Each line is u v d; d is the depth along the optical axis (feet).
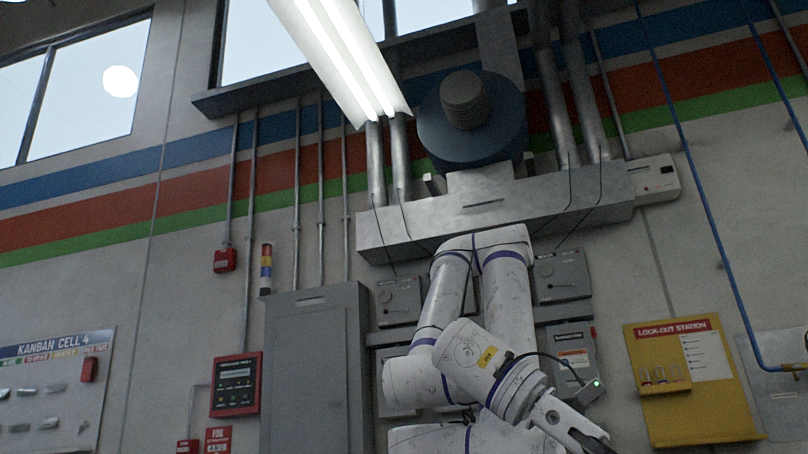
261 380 8.925
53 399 10.216
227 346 9.570
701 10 9.356
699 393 7.100
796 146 7.984
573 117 9.286
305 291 8.971
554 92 8.918
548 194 8.022
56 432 9.899
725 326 7.335
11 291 11.758
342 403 7.976
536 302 8.233
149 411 9.527
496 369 2.730
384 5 10.967
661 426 7.083
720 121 8.481
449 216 8.374
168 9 14.133
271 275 9.882
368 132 9.777
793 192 7.745
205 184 11.266
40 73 14.935
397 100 9.097
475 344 2.830
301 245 9.943
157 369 9.824
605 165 7.931
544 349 7.928
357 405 7.943
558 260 8.220
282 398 8.294
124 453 9.348
